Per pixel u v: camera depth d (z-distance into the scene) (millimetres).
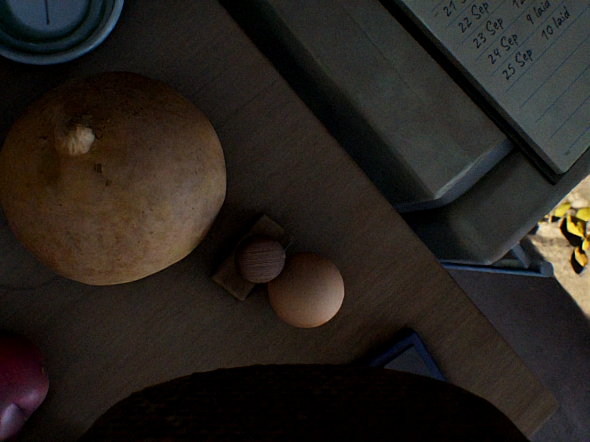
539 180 431
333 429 133
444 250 472
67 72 380
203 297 384
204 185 309
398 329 403
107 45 385
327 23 410
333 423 137
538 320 1320
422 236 491
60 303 370
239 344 385
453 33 408
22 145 295
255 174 395
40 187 285
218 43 397
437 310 408
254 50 401
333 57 409
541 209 431
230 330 385
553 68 418
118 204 286
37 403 321
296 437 129
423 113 417
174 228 301
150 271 314
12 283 366
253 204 393
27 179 288
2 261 366
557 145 415
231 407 146
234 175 392
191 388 160
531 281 1324
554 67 419
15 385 310
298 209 398
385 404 146
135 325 376
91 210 284
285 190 397
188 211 303
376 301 402
